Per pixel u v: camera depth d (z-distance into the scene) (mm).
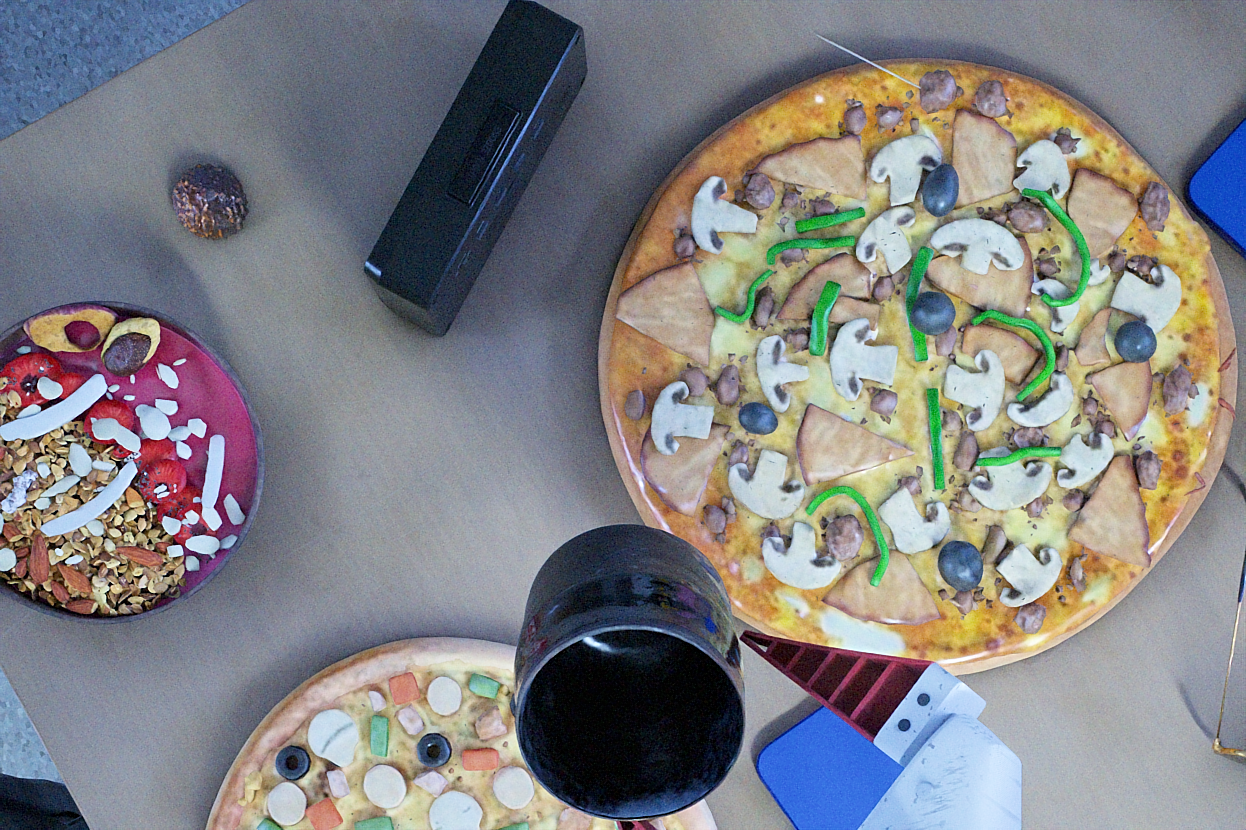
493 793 996
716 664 776
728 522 1005
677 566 745
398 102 1026
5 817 1237
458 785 998
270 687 1016
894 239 1008
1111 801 1015
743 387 1006
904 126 1013
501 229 1017
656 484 999
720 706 759
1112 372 1006
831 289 1000
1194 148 1026
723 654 717
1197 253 1007
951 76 1003
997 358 1001
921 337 1005
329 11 1028
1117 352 1001
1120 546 999
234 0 1773
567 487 1020
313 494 1020
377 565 1019
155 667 1017
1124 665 1017
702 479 1003
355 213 1025
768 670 1017
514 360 1022
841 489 1001
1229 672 986
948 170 999
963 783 682
